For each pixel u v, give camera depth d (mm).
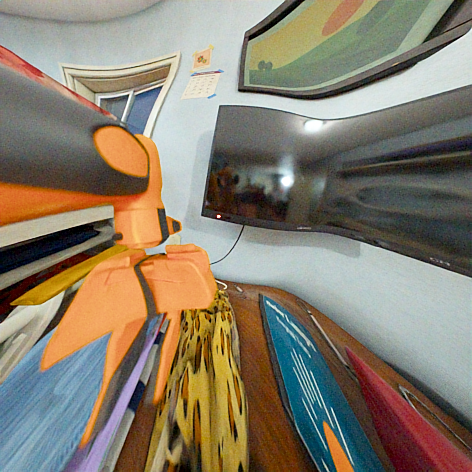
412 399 285
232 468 181
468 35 327
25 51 1007
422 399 292
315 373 239
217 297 293
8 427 172
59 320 344
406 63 326
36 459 161
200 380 184
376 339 321
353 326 328
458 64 323
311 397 223
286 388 217
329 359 265
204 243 475
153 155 164
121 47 751
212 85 508
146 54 683
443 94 239
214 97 501
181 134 530
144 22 684
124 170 81
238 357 219
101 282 116
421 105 241
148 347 193
